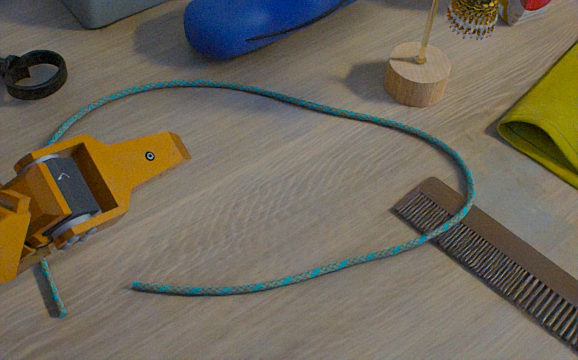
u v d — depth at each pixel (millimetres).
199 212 434
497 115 506
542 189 464
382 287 408
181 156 364
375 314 397
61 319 382
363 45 545
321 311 396
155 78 507
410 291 408
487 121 501
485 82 528
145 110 486
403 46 511
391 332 390
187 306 393
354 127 488
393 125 487
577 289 410
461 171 469
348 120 492
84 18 527
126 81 503
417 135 485
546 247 433
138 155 350
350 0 552
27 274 398
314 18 520
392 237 431
